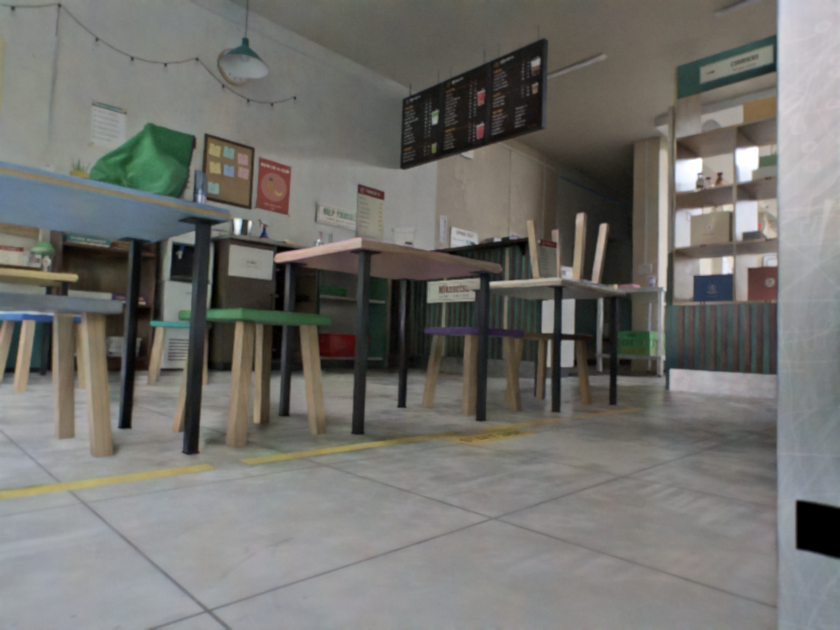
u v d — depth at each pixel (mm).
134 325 1369
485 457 1160
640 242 6784
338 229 5011
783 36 281
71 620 446
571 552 635
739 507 847
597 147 7135
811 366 264
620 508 819
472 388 1886
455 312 4813
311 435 1352
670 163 3584
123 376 1355
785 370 272
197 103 4110
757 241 3200
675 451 1309
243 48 3434
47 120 3438
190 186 1160
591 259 8348
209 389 2436
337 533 670
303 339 1385
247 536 649
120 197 978
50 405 1729
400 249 1460
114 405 1783
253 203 4419
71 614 456
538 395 2516
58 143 3478
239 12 4359
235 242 3861
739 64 3330
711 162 7258
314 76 4851
